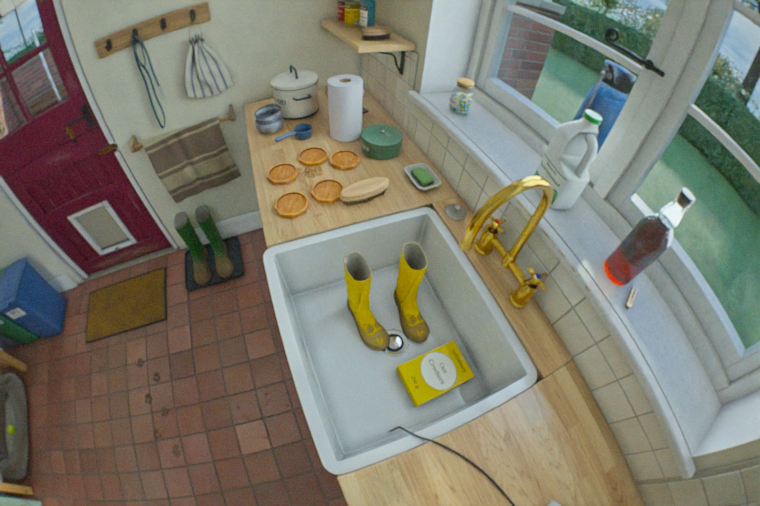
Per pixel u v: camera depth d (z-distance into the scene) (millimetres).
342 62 1333
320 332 923
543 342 667
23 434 830
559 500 434
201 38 919
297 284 954
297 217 870
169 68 1003
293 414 1317
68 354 1296
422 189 946
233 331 1551
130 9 709
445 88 1000
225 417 1268
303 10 1053
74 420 1063
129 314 1530
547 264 665
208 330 1540
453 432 544
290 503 1051
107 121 1020
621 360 488
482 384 839
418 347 908
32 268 1186
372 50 861
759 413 196
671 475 327
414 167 1017
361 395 812
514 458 504
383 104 1282
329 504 1065
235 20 973
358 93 973
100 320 1473
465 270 800
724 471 203
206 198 1650
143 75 942
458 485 476
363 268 828
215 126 1253
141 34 809
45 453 863
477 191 857
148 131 1177
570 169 585
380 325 912
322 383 827
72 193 1206
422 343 917
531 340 670
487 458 508
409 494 466
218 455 1147
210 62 1032
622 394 487
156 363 1383
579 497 431
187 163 1338
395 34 965
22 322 1096
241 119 1371
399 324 953
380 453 524
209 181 1472
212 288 1701
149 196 1450
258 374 1423
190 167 1364
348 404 795
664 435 367
